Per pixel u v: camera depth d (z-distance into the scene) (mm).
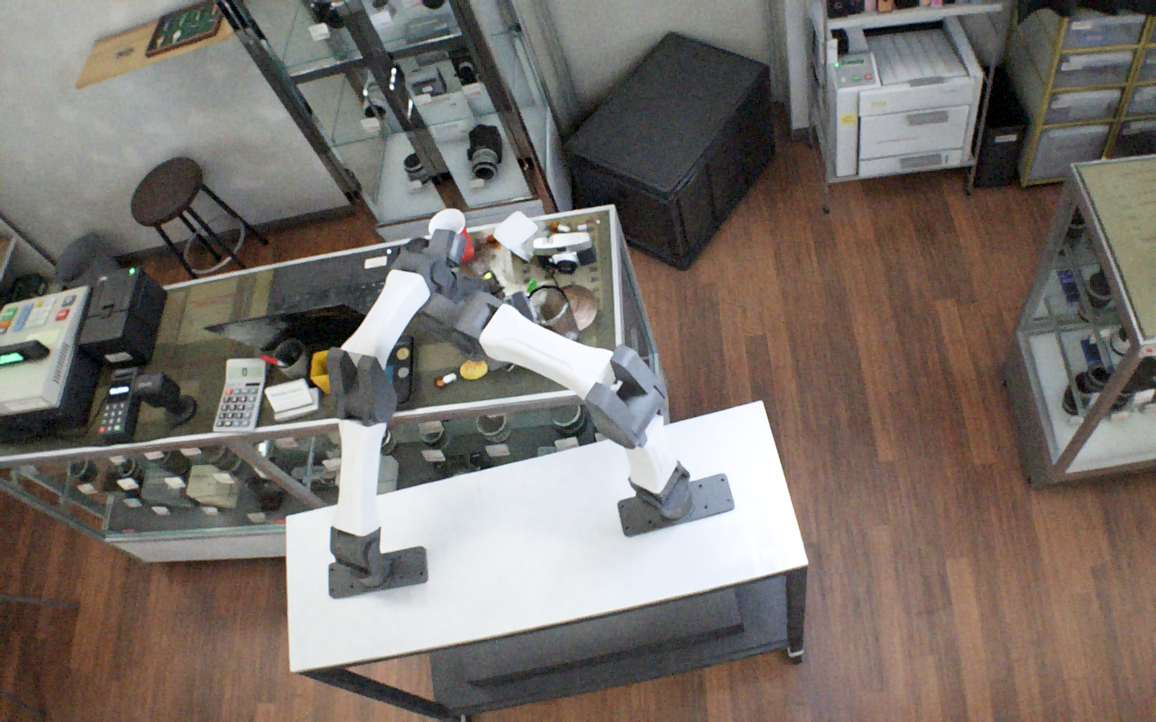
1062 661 2006
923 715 2038
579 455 1589
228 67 2650
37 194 3122
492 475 1609
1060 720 1936
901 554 2255
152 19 2447
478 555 1538
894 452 2397
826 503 2375
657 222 2710
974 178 2738
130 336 1907
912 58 2382
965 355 2484
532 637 2061
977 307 2548
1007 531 2208
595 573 1474
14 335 1952
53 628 2749
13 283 3486
